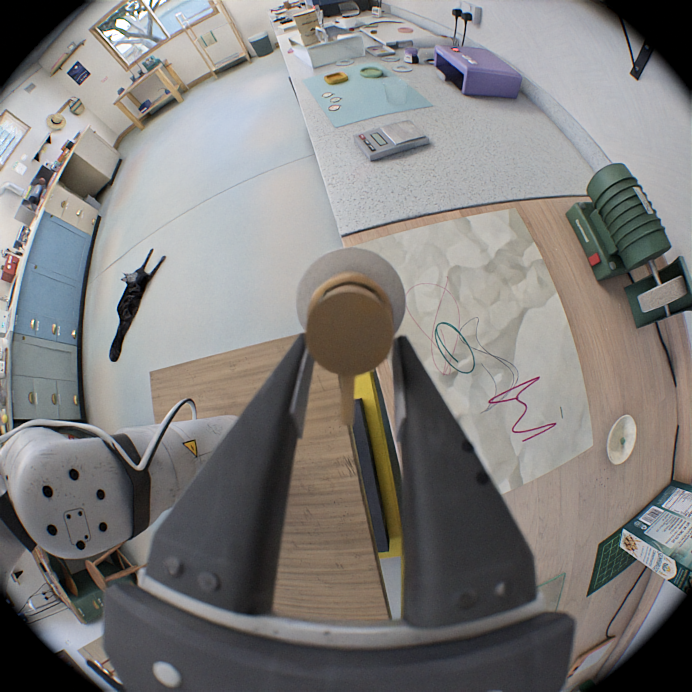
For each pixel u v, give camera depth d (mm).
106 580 811
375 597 287
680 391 215
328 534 321
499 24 255
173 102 2388
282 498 60
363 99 455
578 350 306
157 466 175
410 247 377
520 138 375
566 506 266
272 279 1422
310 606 298
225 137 1788
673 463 197
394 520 981
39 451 74
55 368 1347
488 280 349
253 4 1276
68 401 1417
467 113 406
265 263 1447
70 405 1429
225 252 1519
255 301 1419
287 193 1511
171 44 1430
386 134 400
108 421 1537
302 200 1480
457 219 371
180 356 1463
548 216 344
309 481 339
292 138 1614
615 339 291
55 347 1377
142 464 154
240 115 1832
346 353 73
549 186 350
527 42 239
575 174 342
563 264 329
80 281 1749
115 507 117
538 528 271
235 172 1649
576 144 339
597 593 183
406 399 75
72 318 1622
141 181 1975
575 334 311
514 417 313
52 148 1225
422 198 387
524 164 366
